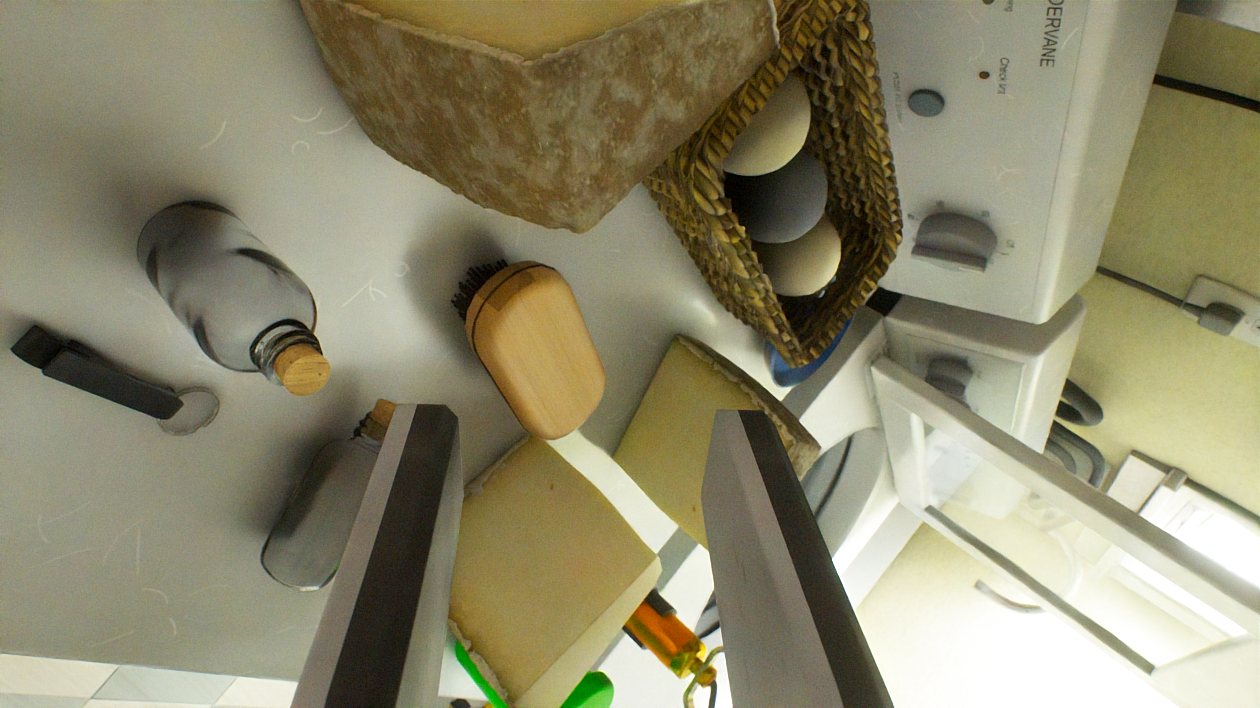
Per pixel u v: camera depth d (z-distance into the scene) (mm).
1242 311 813
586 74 227
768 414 528
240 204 301
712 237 431
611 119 243
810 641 79
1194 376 971
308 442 386
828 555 93
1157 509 1261
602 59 229
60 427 297
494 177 258
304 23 284
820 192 470
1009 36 458
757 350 691
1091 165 544
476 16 243
